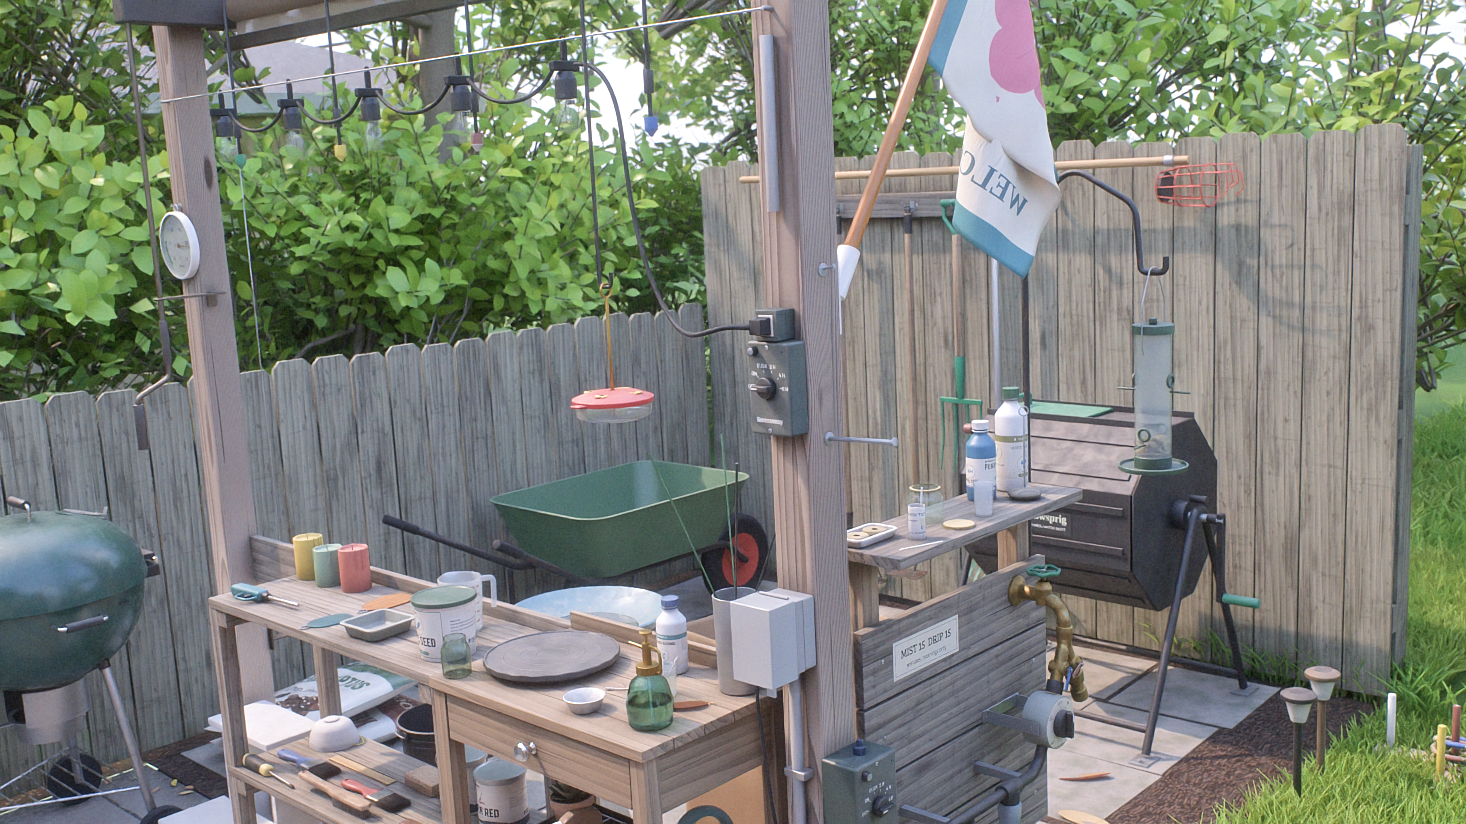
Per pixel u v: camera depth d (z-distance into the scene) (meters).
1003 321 5.185
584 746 2.302
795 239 2.188
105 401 4.324
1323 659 4.562
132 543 3.846
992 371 5.252
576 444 5.726
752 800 2.943
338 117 3.123
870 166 5.485
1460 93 6.120
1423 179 6.266
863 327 5.634
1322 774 3.849
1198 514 4.241
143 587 3.868
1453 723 3.970
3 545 3.588
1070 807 3.864
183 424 4.511
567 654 2.586
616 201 8.285
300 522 4.843
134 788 3.815
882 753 2.323
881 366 5.603
